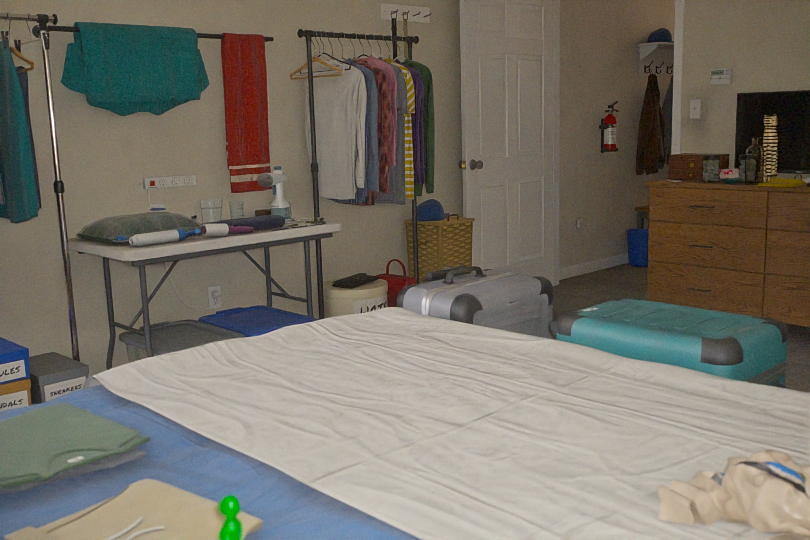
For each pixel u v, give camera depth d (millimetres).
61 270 3761
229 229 3652
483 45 5229
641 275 6391
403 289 2603
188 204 4155
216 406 1654
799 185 4313
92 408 1722
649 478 1283
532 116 5663
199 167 4174
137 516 1194
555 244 6048
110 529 1158
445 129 5328
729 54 4881
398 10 4930
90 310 3872
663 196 4800
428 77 4478
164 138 4031
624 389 1690
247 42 4086
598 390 1688
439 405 1627
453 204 5452
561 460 1357
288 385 1773
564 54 6079
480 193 5369
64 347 3807
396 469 1332
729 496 1166
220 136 4236
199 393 1738
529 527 1135
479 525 1143
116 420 1638
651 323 2138
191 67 3868
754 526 1108
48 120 3652
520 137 5593
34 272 3681
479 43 5200
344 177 4338
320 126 4397
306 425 1537
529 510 1185
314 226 3908
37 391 3305
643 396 1644
